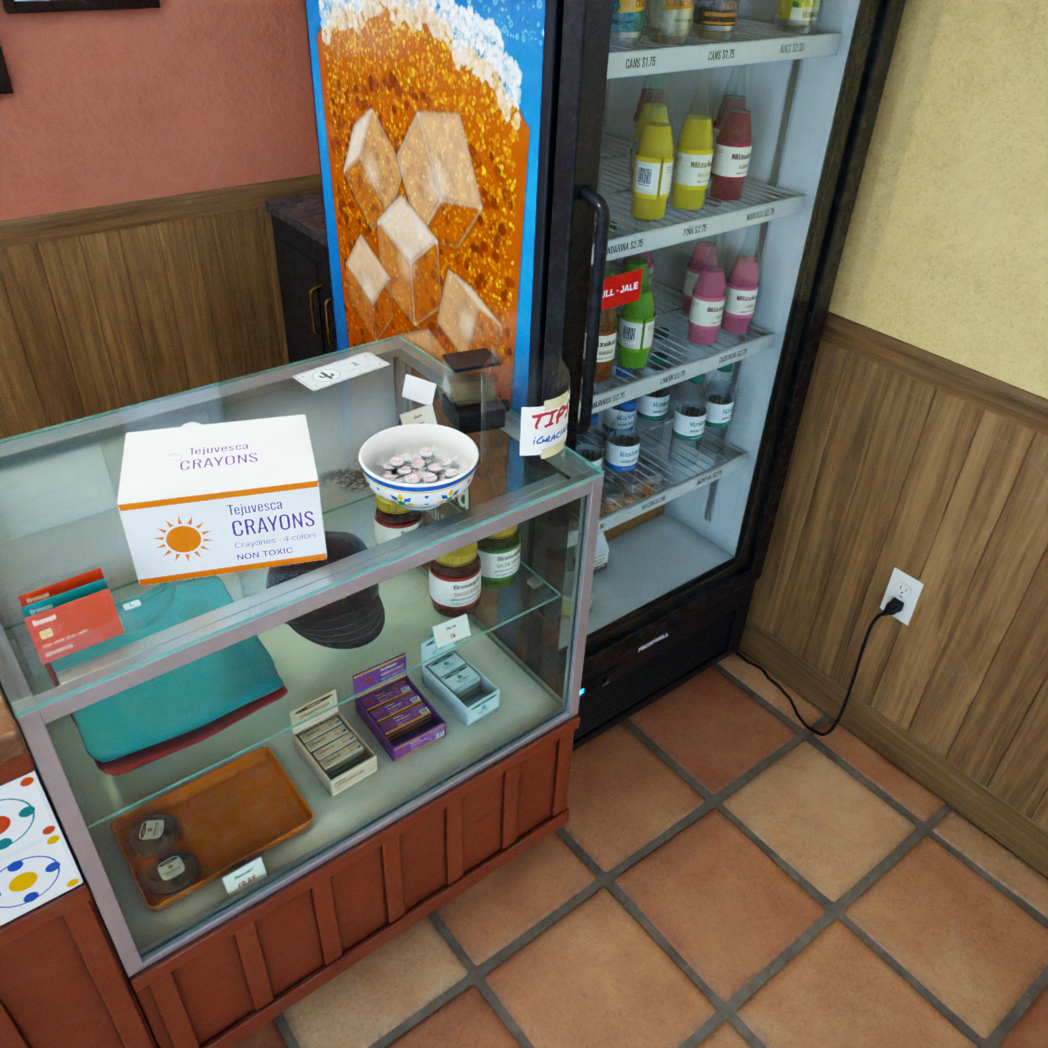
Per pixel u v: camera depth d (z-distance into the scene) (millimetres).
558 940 1677
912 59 1496
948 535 1741
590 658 1804
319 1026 1535
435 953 1647
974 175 1480
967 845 1879
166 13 2047
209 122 2219
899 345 1684
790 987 1622
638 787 1969
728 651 2227
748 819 1913
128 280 2281
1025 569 1639
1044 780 1755
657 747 2067
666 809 1925
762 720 2141
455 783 1464
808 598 2090
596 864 1814
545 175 1209
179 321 2415
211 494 1012
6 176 2009
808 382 1803
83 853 1038
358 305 1785
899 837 1890
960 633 1794
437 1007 1573
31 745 922
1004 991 1632
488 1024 1550
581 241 1235
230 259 2419
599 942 1676
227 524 1040
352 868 1406
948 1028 1574
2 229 2049
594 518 1343
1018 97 1389
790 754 2059
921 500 1763
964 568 1738
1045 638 1653
